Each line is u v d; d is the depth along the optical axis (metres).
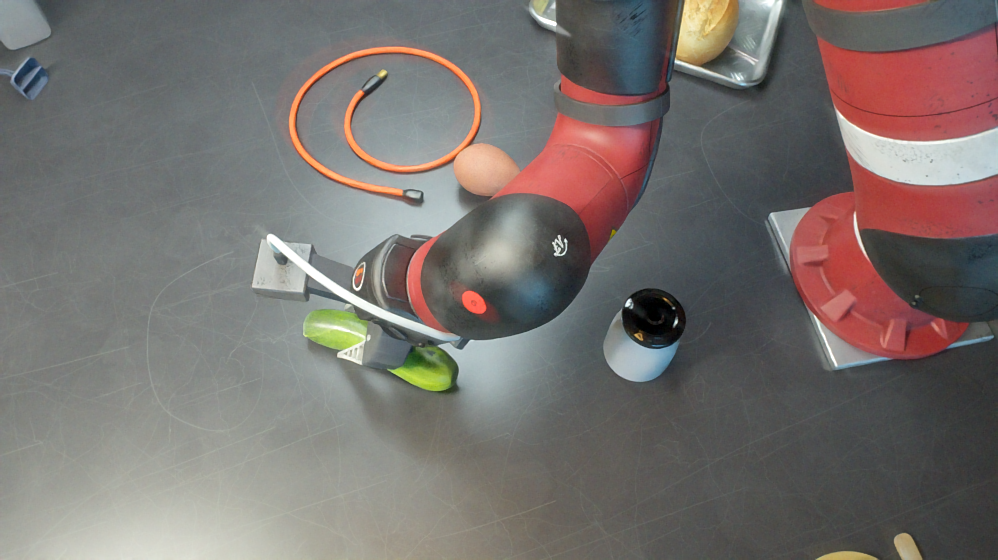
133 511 0.650
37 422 0.689
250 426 0.693
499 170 0.788
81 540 0.635
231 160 0.852
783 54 0.959
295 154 0.858
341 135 0.873
